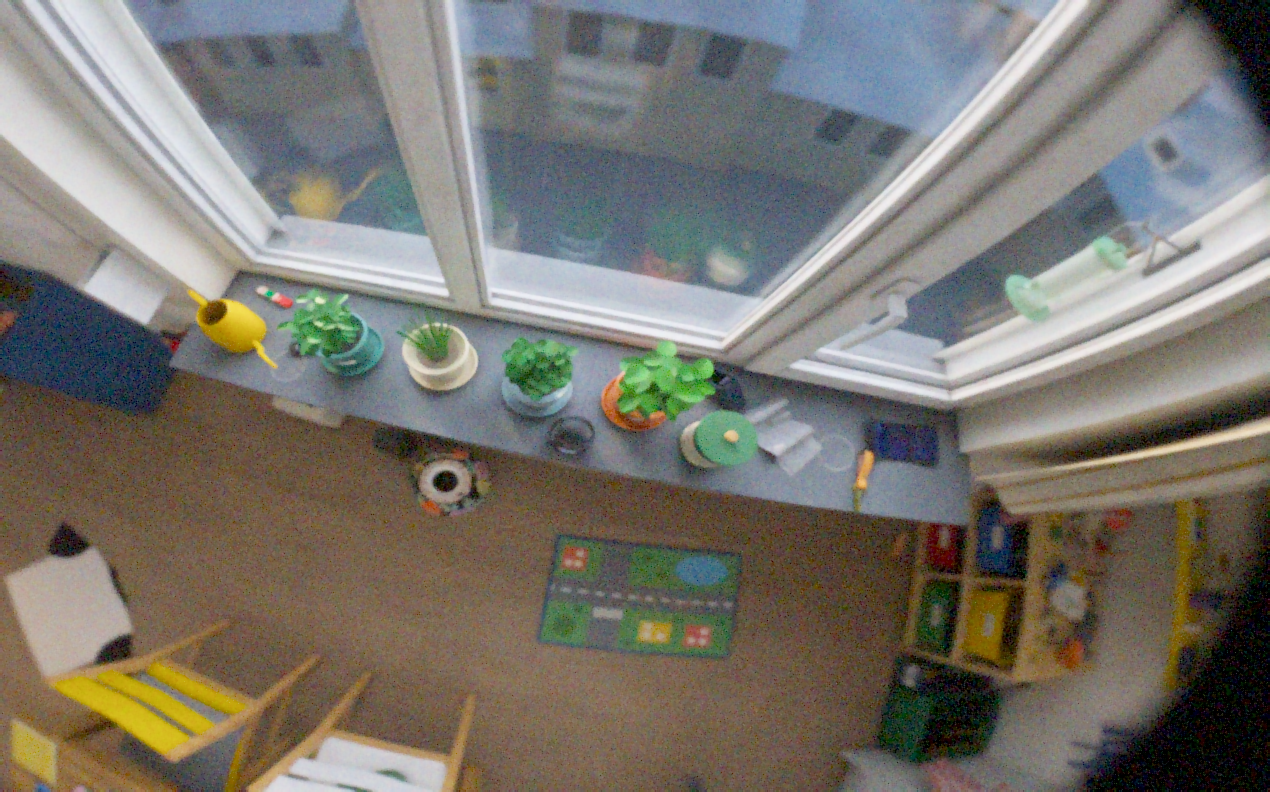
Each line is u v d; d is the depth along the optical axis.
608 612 1.462
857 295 0.583
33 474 1.584
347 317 0.853
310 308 0.790
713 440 0.775
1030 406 0.715
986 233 0.398
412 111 0.467
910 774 0.922
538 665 1.380
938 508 0.817
